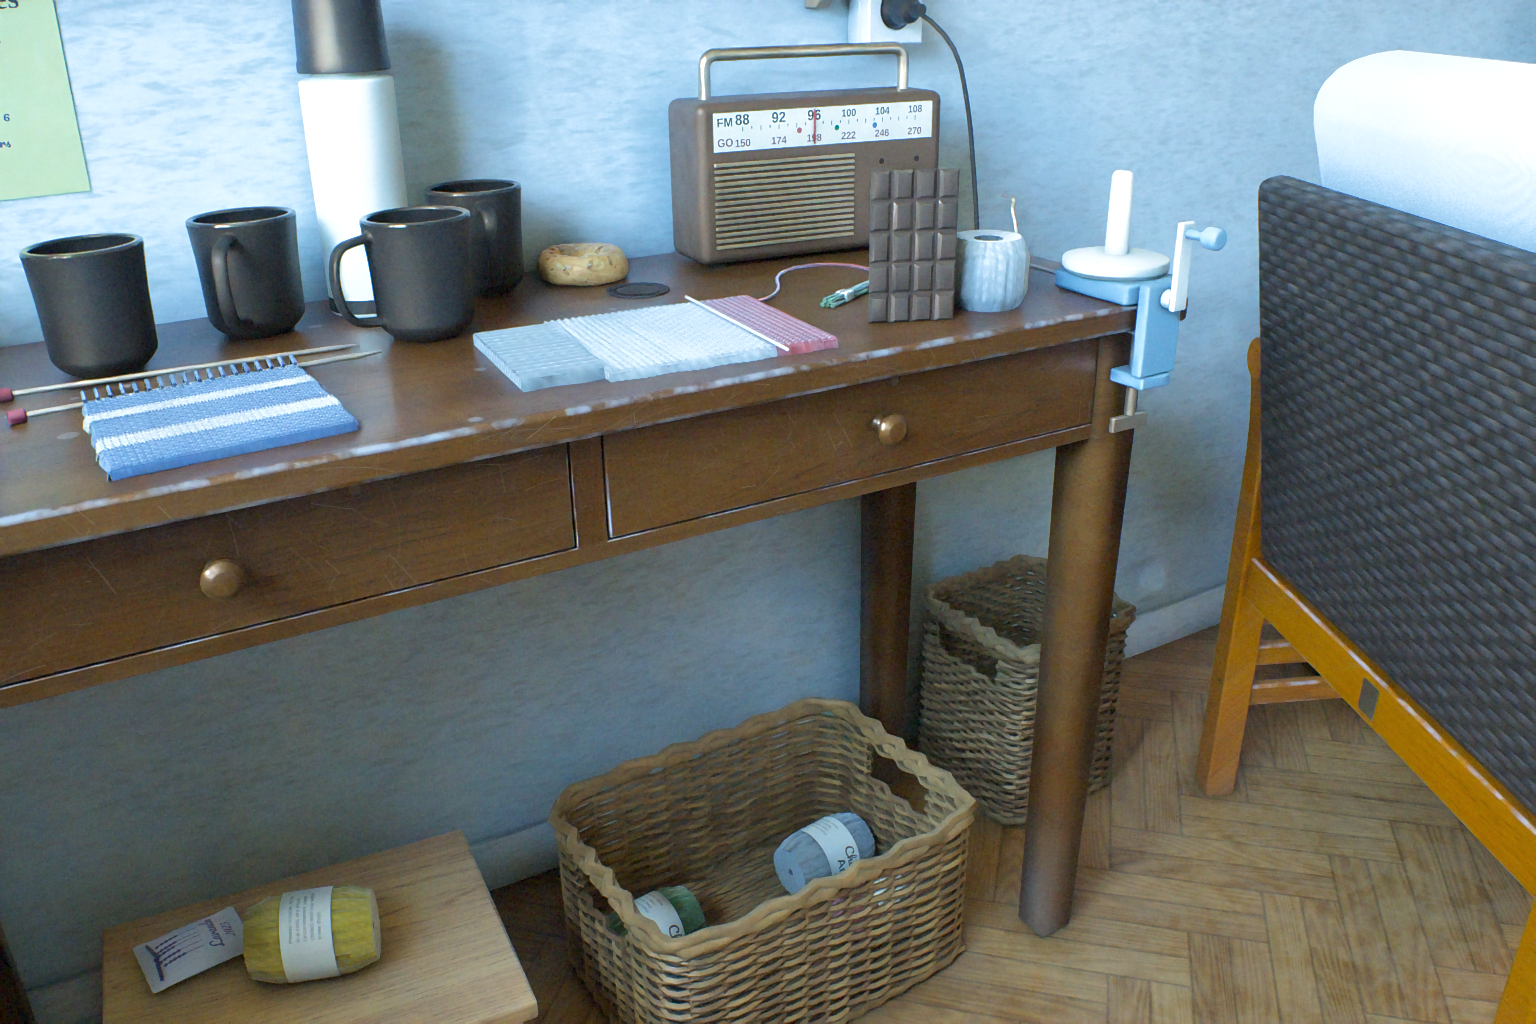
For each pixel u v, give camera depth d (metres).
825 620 1.558
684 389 0.836
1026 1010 1.247
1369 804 1.543
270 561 0.761
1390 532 1.111
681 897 1.300
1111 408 1.094
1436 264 0.957
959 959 1.316
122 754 1.158
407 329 0.934
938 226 0.957
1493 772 1.012
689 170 1.148
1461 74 0.985
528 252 1.194
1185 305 1.012
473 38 1.097
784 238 1.191
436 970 1.042
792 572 1.503
